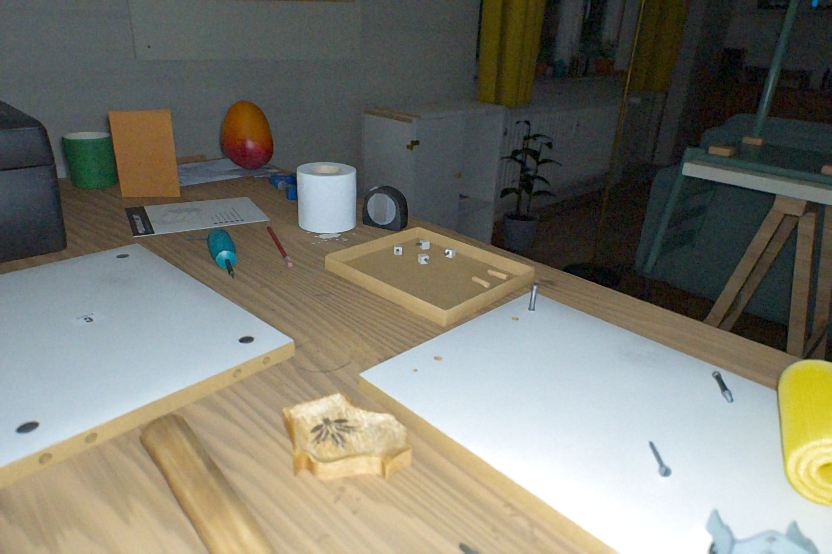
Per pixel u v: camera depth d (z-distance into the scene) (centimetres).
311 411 47.9
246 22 195.2
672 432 46.6
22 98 159.2
